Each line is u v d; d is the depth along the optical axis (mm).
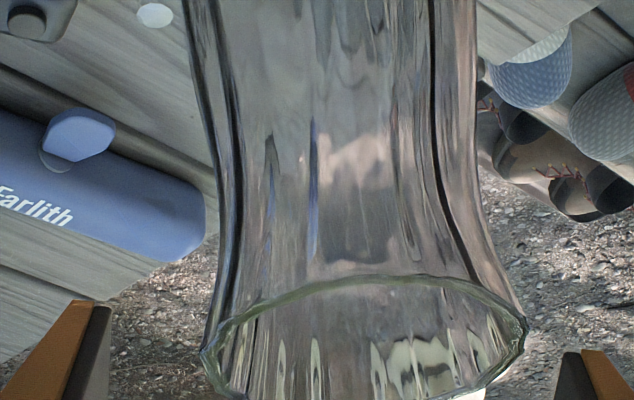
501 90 973
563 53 939
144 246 528
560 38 927
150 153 531
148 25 460
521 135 1618
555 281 2323
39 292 626
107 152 514
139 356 2461
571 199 1931
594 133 1031
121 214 509
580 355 134
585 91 1065
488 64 966
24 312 643
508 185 2023
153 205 518
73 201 496
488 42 483
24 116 502
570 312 2440
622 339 2565
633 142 1028
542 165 1817
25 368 116
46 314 647
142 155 531
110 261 605
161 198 523
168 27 462
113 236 519
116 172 511
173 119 511
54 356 119
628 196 1748
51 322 655
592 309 2439
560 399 133
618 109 1011
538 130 1616
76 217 504
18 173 480
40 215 502
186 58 478
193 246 534
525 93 960
